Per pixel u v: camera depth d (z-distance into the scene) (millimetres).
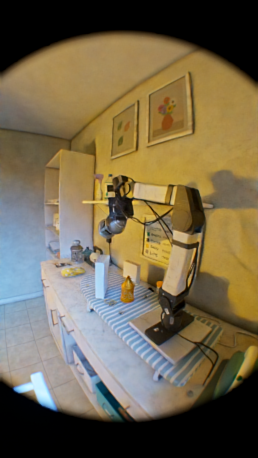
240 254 597
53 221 2020
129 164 1145
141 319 518
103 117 1408
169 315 436
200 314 698
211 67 568
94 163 1552
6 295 1842
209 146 670
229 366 341
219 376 352
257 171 518
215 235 687
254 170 527
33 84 912
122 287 639
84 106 1304
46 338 1390
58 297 832
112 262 1404
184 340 412
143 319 518
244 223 580
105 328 611
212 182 681
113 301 646
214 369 387
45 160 1972
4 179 1688
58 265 1227
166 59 713
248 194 558
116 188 613
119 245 1303
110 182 1122
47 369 1031
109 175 1139
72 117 1501
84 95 1132
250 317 545
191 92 688
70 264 1299
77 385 930
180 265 424
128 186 553
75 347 1034
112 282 820
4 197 1722
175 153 827
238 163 576
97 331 590
